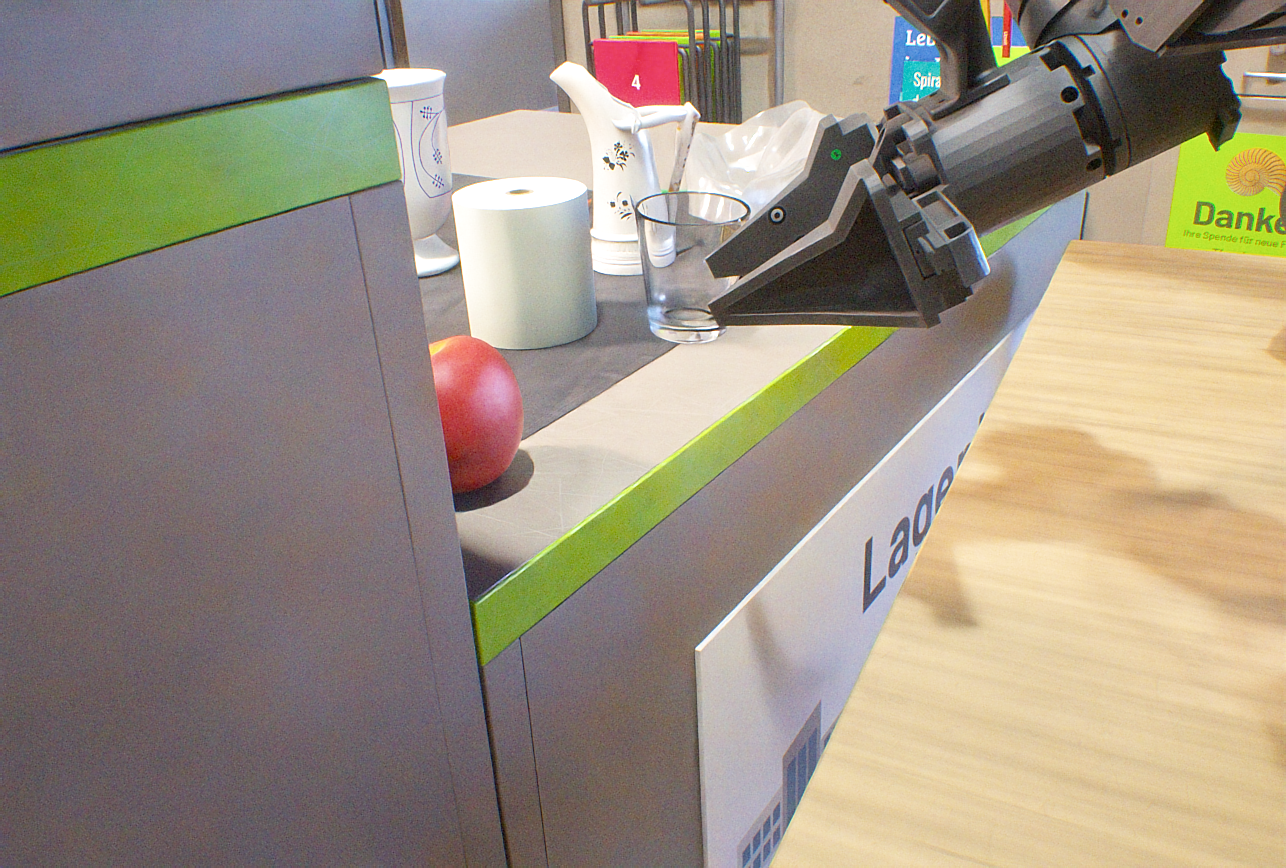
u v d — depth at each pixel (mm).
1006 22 920
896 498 770
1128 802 345
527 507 459
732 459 549
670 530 509
